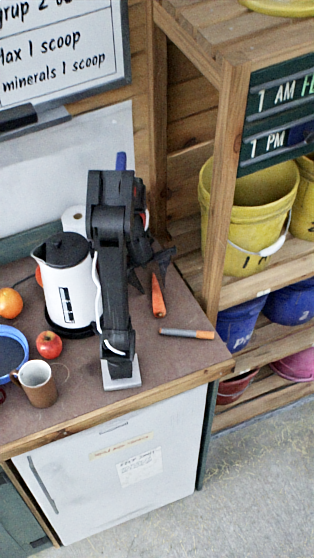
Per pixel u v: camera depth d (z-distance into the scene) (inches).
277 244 53.23
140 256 48.29
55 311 49.59
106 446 54.65
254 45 35.16
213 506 78.77
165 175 55.08
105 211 36.27
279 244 53.29
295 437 83.41
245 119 37.64
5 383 49.61
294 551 74.39
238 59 34.50
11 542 66.52
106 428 51.46
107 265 38.90
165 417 54.30
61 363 50.25
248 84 35.58
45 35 41.89
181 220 61.82
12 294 51.49
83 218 52.72
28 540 68.19
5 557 70.09
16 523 62.19
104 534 78.03
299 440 83.08
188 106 51.75
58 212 55.66
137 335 51.18
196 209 62.71
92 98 47.63
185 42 39.08
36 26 41.18
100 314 50.95
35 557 77.19
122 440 54.91
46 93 45.35
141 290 51.74
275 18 36.61
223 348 49.46
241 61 34.35
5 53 41.85
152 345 50.39
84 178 53.58
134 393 47.77
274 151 40.76
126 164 49.28
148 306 52.95
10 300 51.31
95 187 36.21
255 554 74.64
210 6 38.27
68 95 46.00
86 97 46.71
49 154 50.16
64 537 72.53
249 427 85.03
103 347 45.13
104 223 36.29
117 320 42.74
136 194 42.80
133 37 44.88
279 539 75.43
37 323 53.08
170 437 58.78
